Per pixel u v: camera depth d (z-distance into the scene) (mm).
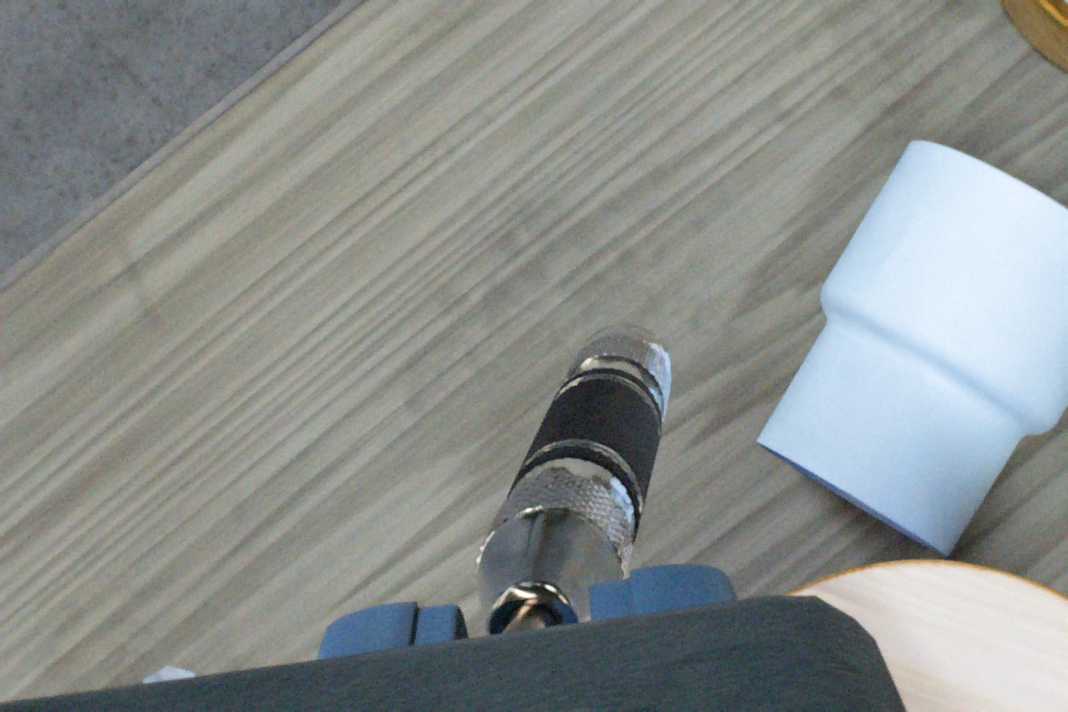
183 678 75
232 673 75
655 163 479
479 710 68
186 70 1321
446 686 70
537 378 477
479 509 475
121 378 485
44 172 1323
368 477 478
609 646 72
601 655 71
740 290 475
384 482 478
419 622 182
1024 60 474
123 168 1319
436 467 477
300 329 483
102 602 481
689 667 69
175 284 486
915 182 432
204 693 73
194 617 479
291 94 488
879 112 476
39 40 1332
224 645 477
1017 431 433
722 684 67
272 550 478
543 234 480
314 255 484
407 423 478
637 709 66
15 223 1322
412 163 484
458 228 482
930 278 422
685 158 479
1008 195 421
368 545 477
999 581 335
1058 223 420
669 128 480
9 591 483
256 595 478
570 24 484
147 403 484
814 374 435
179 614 479
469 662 72
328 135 486
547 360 477
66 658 480
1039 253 420
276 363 482
